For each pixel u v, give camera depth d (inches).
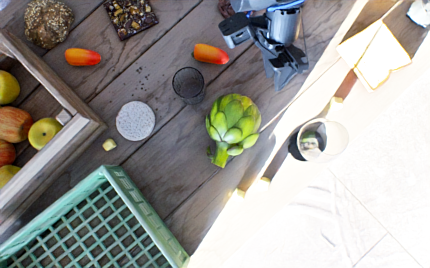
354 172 62.66
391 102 33.17
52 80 30.03
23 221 32.95
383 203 61.90
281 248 61.57
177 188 32.86
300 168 32.73
